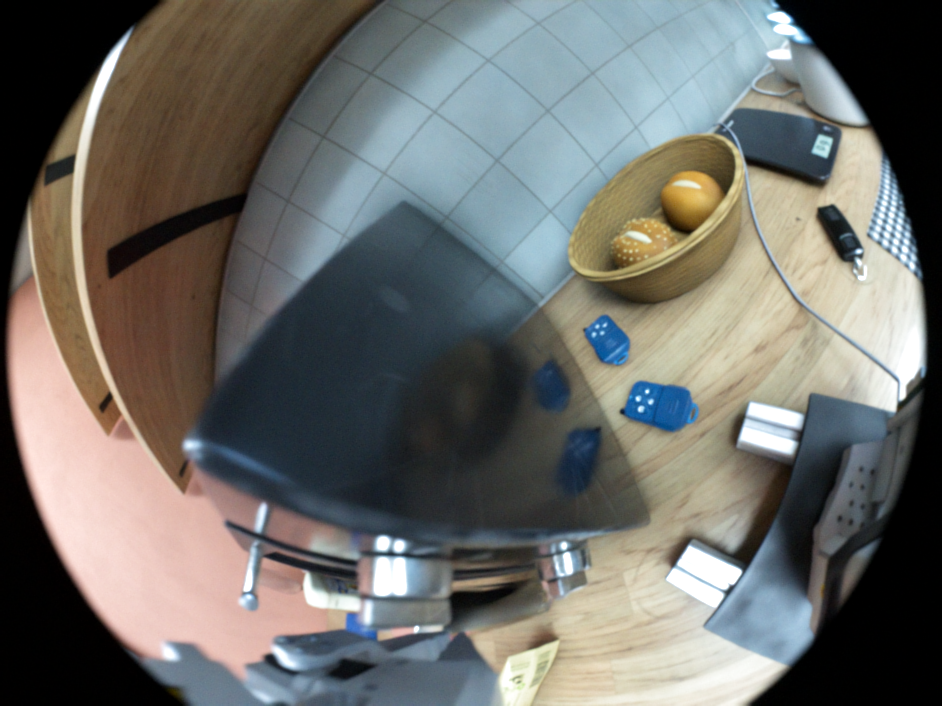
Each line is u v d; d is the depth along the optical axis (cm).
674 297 21.8
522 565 12.6
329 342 6.5
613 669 6.6
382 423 6.0
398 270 12.6
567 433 13.0
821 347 6.8
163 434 23.6
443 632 7.5
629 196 27.3
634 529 11.3
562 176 28.7
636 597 10.6
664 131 23.0
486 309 18.0
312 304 6.9
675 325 20.6
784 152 8.4
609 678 6.0
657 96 19.5
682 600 7.7
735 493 9.7
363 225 30.7
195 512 35.1
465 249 29.1
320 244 31.3
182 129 7.5
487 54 18.2
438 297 13.7
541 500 7.7
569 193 30.1
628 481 14.6
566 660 9.6
